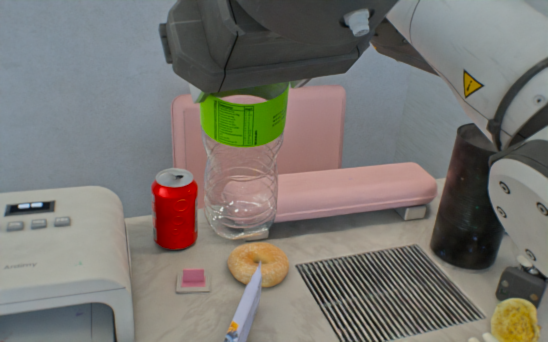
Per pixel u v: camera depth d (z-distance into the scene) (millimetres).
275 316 700
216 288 739
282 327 683
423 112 1526
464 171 752
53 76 1235
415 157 1585
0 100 1221
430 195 907
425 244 866
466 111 334
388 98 1580
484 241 781
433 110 1482
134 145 1380
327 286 761
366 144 1632
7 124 1250
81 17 1198
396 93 1582
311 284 828
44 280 569
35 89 1235
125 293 600
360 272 853
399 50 551
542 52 293
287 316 701
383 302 786
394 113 1613
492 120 305
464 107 332
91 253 614
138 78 1304
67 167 1347
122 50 1261
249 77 303
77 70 1247
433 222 925
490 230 773
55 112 1275
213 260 792
